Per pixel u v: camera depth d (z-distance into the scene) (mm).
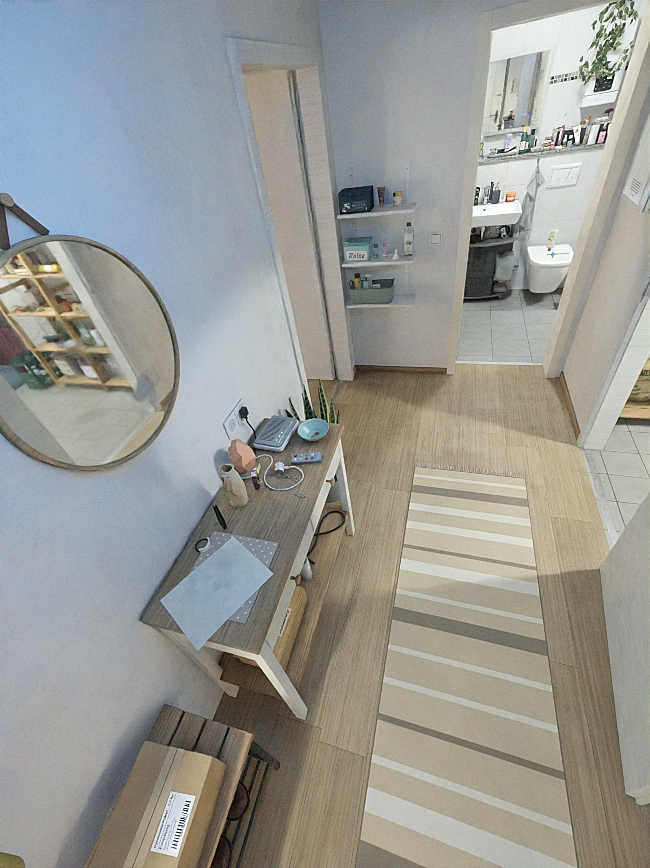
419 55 2032
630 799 1288
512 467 2379
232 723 1579
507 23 1874
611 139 2127
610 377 2082
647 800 1217
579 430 2461
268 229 1674
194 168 1209
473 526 2100
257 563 1207
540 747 1401
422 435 2702
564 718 1456
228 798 1074
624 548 1603
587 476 2256
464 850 1246
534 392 2891
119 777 1131
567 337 2758
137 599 1129
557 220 3753
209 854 1002
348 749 1468
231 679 1495
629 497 2117
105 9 894
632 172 1848
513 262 3834
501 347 3417
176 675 1340
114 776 1113
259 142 2321
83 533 938
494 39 3243
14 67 729
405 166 2348
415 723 1495
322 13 2030
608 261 2272
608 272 2254
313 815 1351
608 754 1371
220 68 1297
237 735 1176
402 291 2870
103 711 1050
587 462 2333
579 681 1533
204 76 1224
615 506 2087
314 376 3402
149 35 1013
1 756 811
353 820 1329
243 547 1258
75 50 834
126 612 1093
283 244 2689
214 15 1250
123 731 1128
